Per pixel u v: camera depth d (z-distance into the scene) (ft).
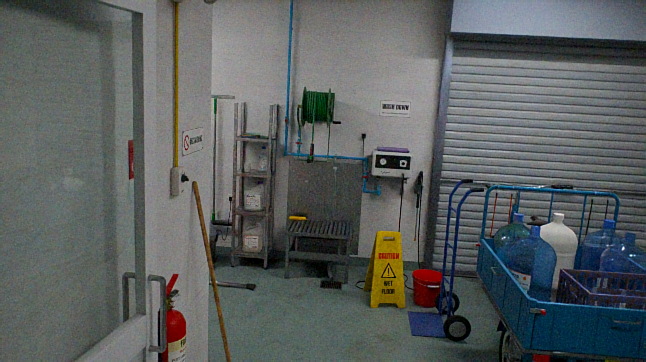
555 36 14.093
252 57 16.013
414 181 16.311
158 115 6.576
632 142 15.419
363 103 15.998
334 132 16.232
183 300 8.065
